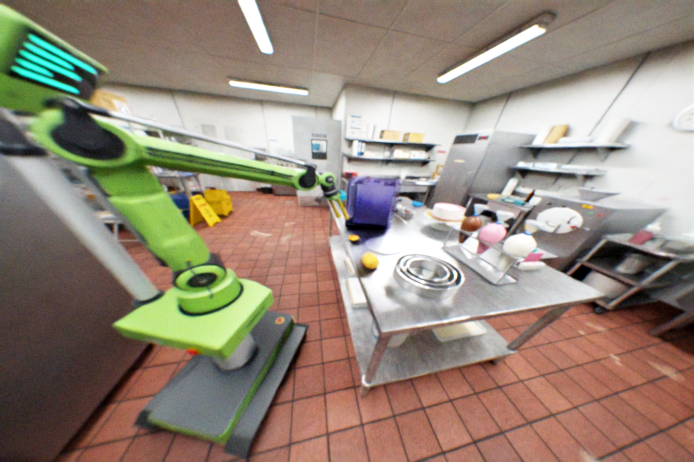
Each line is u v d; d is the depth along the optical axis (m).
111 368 0.850
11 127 0.369
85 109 0.307
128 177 0.434
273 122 4.425
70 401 0.705
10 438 0.565
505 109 2.874
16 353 0.583
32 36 0.291
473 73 2.271
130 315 0.608
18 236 0.597
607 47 1.630
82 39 2.048
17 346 0.585
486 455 0.788
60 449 0.672
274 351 0.967
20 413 0.586
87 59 0.393
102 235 0.516
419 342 1.049
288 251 2.269
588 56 1.779
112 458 0.723
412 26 1.520
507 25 1.443
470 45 1.723
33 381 0.615
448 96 3.160
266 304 0.734
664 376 1.139
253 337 1.018
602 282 1.591
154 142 0.407
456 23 1.455
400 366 0.923
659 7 1.202
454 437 0.833
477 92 2.893
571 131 2.166
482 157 2.492
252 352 0.914
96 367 0.792
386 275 0.758
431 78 2.489
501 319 1.476
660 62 1.606
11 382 0.571
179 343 0.555
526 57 1.860
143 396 0.905
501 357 1.082
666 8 1.206
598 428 0.892
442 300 0.643
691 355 1.279
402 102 3.167
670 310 1.604
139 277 0.619
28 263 0.615
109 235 0.532
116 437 0.775
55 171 0.424
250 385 0.813
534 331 0.913
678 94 1.535
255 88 3.381
